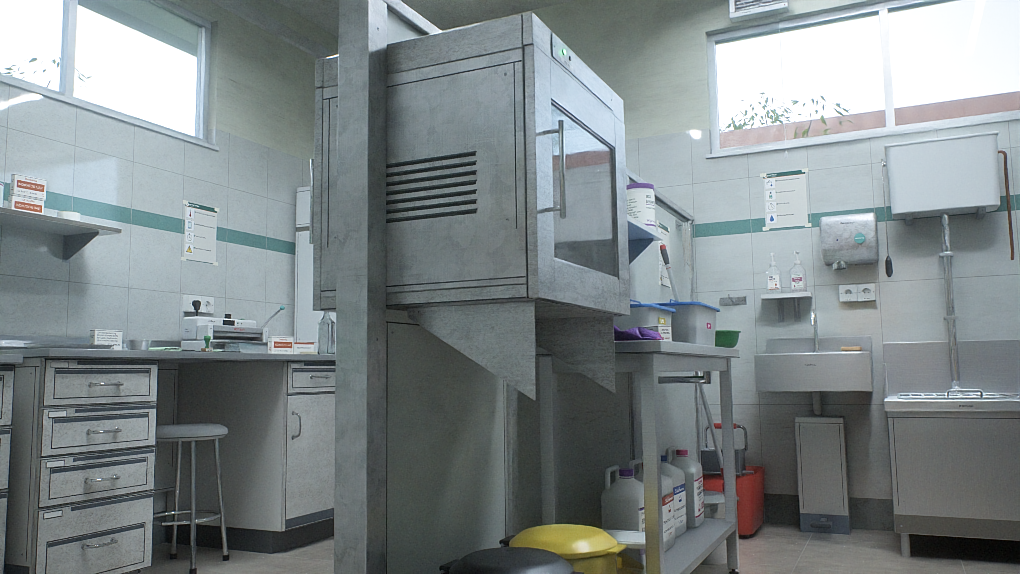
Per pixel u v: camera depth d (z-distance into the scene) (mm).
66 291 3467
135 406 2894
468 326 1676
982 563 3202
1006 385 3700
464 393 2017
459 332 1683
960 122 3888
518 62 1627
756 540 3699
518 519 2253
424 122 1711
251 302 4462
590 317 2093
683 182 4458
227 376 3769
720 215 4354
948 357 3810
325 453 3830
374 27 1730
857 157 4084
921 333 3888
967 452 3244
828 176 4135
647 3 4645
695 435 4236
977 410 3233
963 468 3245
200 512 3514
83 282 3543
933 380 3828
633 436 3233
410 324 1810
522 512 2279
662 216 3887
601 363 2068
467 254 1637
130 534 2845
